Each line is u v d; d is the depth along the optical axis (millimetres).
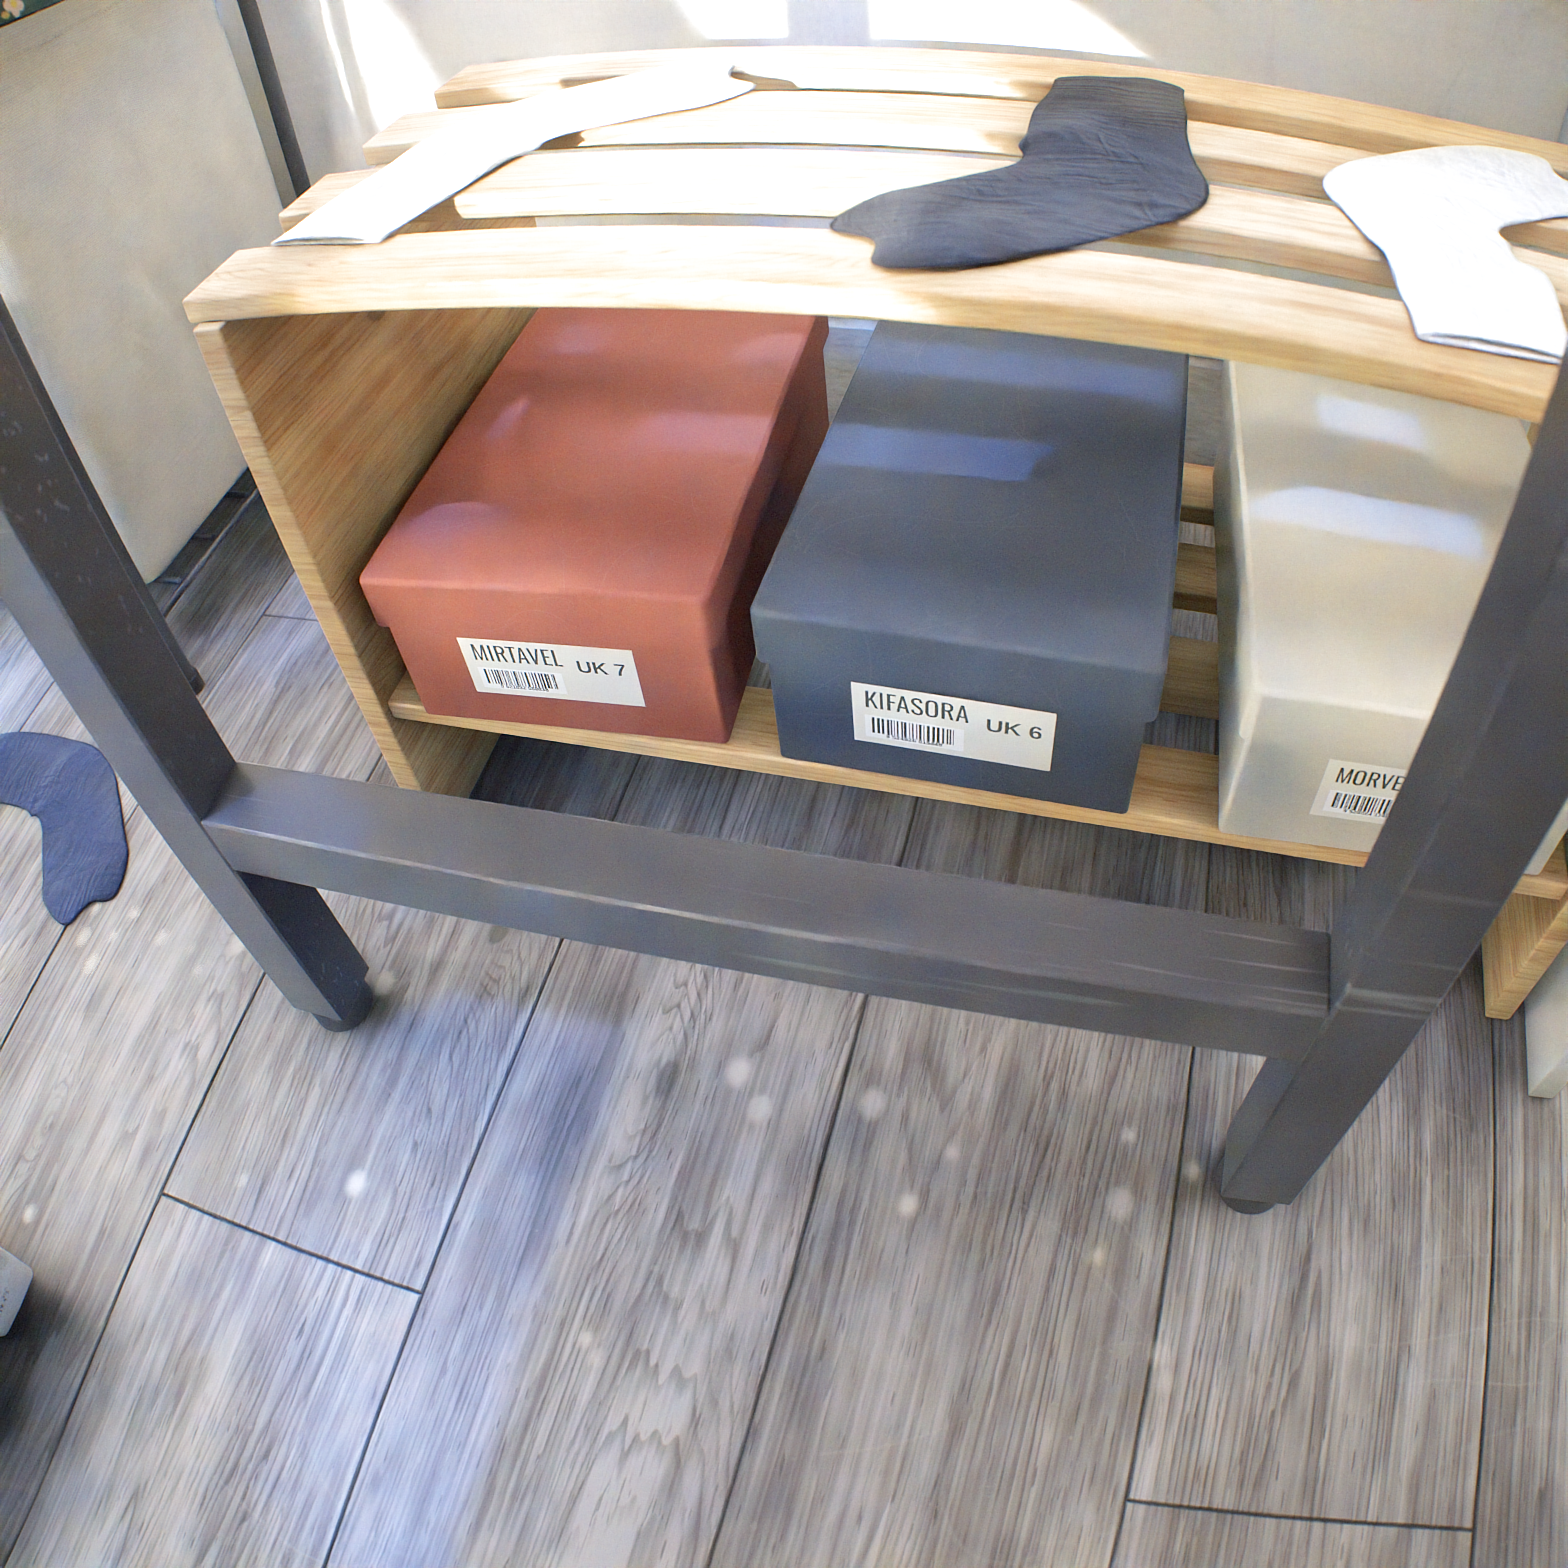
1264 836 594
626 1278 620
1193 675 666
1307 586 550
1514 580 286
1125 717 550
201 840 562
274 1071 710
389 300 470
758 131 542
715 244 451
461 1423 573
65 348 711
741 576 629
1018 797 626
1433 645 521
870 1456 552
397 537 627
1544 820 327
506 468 655
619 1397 579
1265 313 396
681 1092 685
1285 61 696
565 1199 650
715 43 802
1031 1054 681
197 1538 529
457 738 801
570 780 833
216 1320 610
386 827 535
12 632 1014
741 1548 527
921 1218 628
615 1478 553
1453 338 382
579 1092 690
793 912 491
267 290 479
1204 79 562
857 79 585
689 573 585
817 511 606
